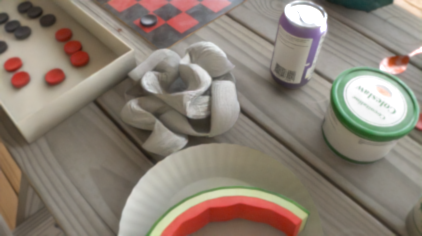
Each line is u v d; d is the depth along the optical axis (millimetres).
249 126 503
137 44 603
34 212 779
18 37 602
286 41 473
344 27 637
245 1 676
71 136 490
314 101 531
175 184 443
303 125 505
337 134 446
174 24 629
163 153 454
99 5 669
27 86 540
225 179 452
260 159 454
